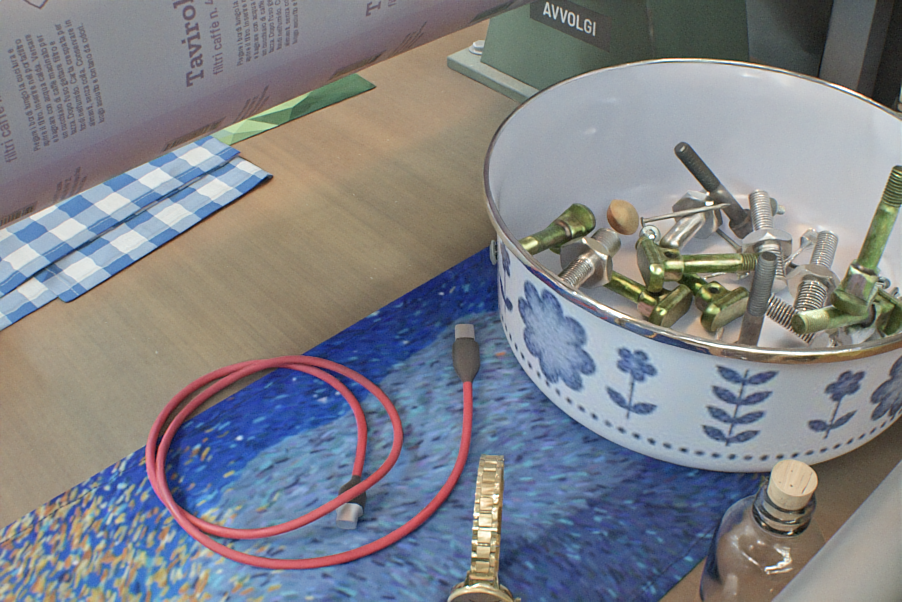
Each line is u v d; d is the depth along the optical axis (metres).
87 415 0.474
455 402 0.478
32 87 0.335
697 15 0.610
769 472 0.441
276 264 0.562
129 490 0.438
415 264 0.560
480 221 0.590
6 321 0.526
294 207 0.603
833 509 0.425
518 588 0.399
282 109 0.692
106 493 0.437
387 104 0.696
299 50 0.417
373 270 0.556
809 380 0.386
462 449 0.450
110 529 0.421
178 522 0.418
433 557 0.411
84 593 0.395
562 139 0.541
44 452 0.456
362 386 0.487
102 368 0.499
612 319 0.386
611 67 0.538
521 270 0.436
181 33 0.367
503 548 0.414
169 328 0.522
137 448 0.458
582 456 0.452
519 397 0.480
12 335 0.519
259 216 0.597
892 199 0.420
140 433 0.465
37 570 0.404
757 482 0.437
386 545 0.413
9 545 0.413
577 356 0.424
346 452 0.455
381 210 0.599
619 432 0.434
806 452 0.418
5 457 0.453
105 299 0.540
